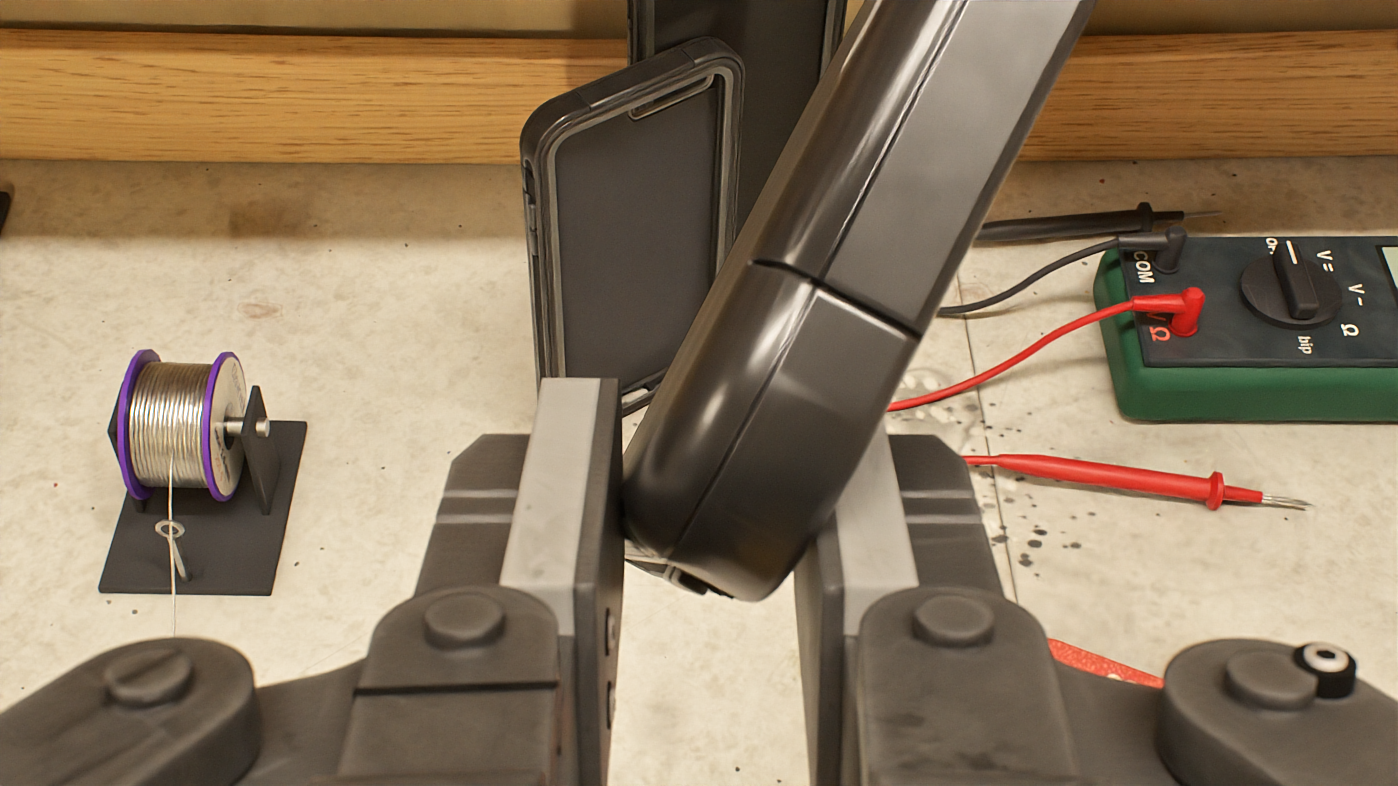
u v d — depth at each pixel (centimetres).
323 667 62.1
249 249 75.2
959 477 14.3
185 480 62.5
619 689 61.8
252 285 73.9
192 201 77.0
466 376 71.0
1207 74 76.9
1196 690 10.8
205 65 74.4
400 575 64.7
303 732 11.2
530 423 69.5
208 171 78.2
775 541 12.5
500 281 74.5
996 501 67.8
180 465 61.9
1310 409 69.6
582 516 12.9
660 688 61.9
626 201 62.4
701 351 12.6
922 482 14.2
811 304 12.3
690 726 61.0
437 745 10.3
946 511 13.8
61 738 10.4
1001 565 65.8
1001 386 71.6
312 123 76.9
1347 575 66.1
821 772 12.7
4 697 61.1
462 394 70.4
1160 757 11.0
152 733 10.4
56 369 70.6
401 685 10.8
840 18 67.0
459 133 77.6
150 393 61.7
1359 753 10.3
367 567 64.9
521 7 75.8
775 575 12.8
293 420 68.8
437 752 10.2
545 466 13.6
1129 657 63.4
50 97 75.5
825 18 68.1
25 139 77.2
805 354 12.2
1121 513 67.6
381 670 10.9
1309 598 65.4
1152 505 67.9
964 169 12.5
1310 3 77.6
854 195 12.4
